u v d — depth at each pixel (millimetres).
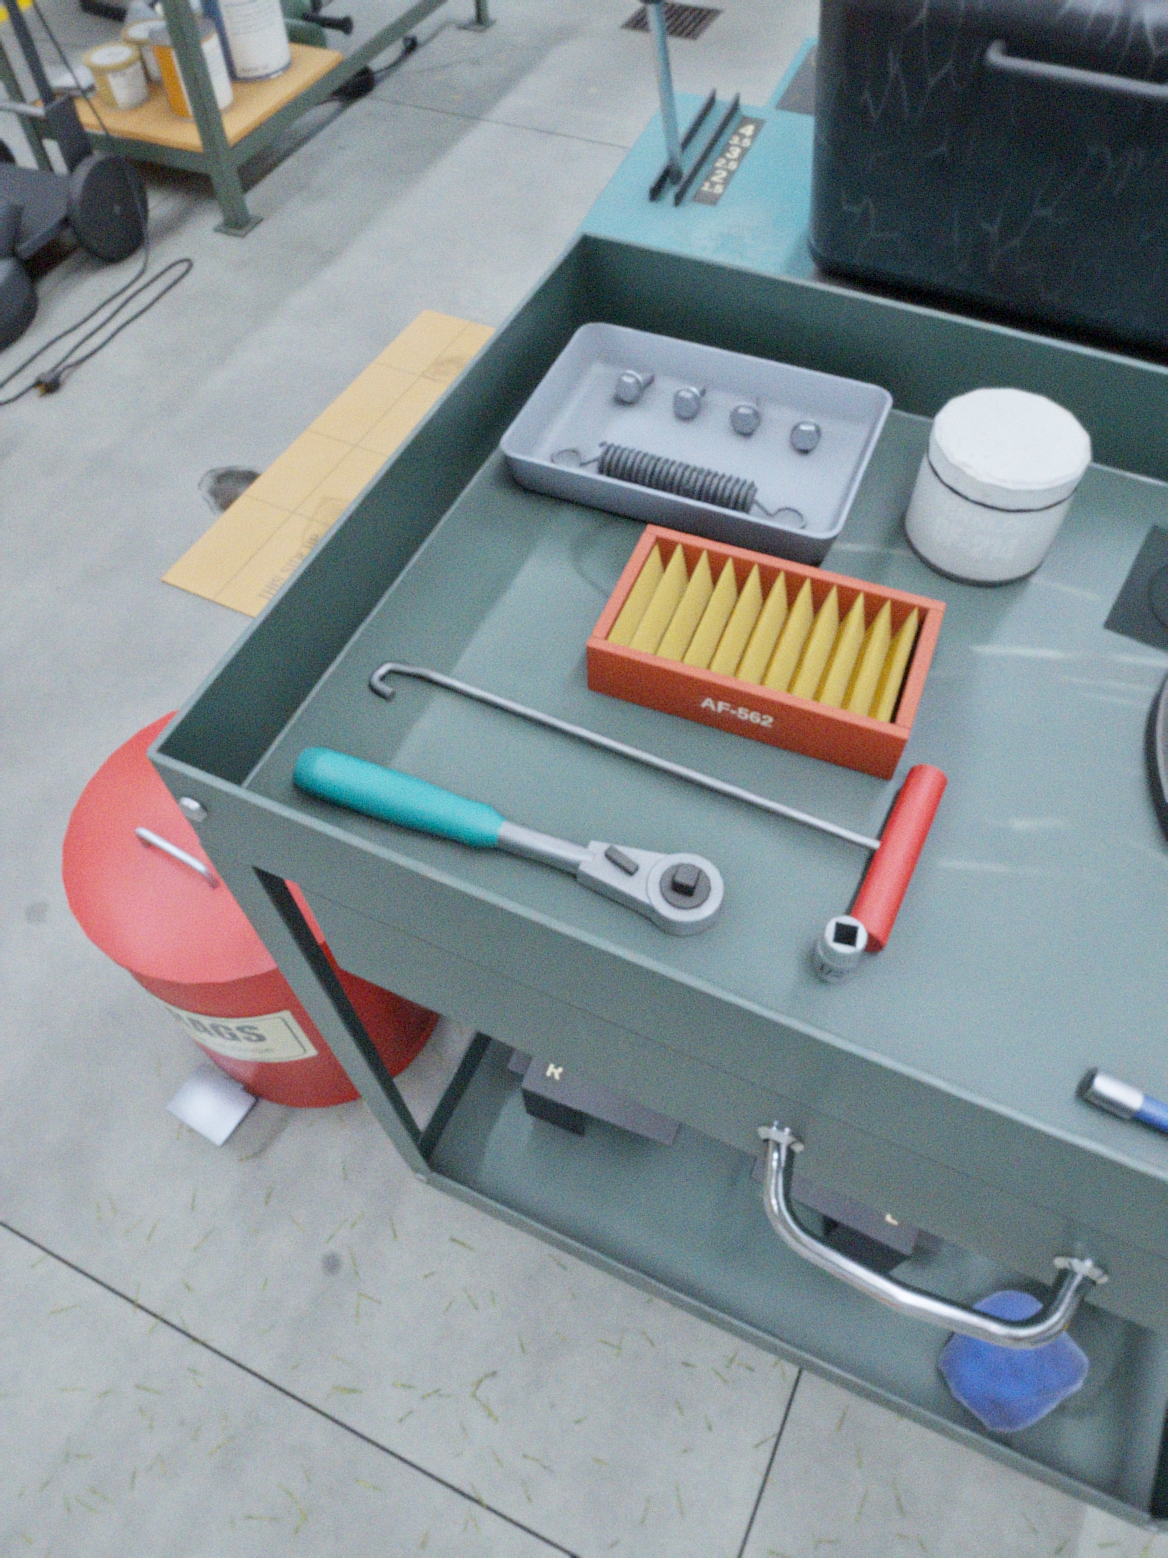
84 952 1318
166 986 915
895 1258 918
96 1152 1181
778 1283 964
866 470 600
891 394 621
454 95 2556
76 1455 1017
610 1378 1046
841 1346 934
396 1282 1100
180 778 424
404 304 2067
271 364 1972
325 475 1789
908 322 582
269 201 2301
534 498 594
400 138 2442
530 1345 1064
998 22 707
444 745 502
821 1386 1037
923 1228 470
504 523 584
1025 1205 395
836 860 463
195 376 1959
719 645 510
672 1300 933
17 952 1320
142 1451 1019
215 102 2036
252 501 1759
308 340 2010
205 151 2100
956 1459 998
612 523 582
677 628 506
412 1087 1214
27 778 1466
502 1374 1051
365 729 509
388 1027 1115
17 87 2175
